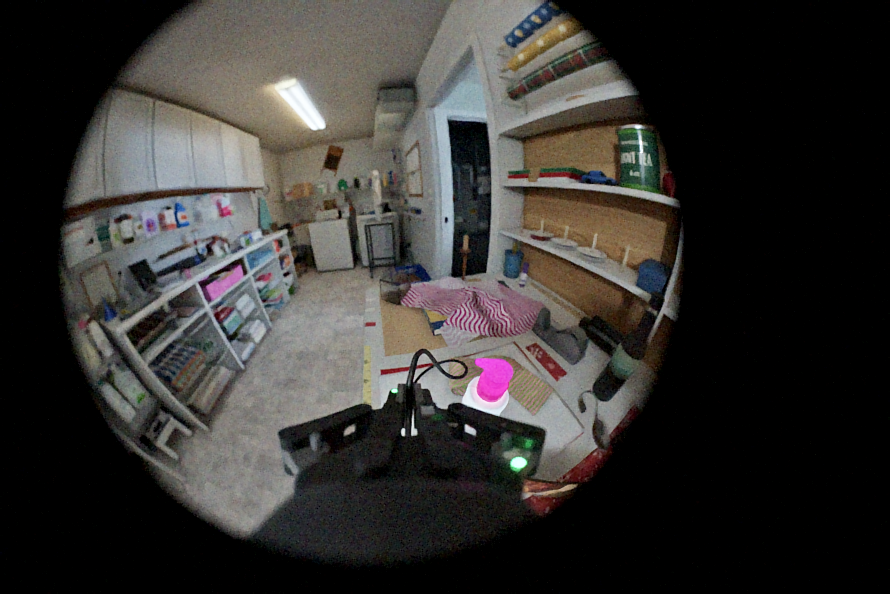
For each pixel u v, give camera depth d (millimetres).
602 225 266
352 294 2411
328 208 3818
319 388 1126
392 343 417
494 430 54
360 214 3127
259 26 492
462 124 2626
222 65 683
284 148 3032
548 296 448
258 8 357
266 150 2846
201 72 639
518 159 519
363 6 509
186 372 744
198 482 307
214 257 1420
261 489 425
